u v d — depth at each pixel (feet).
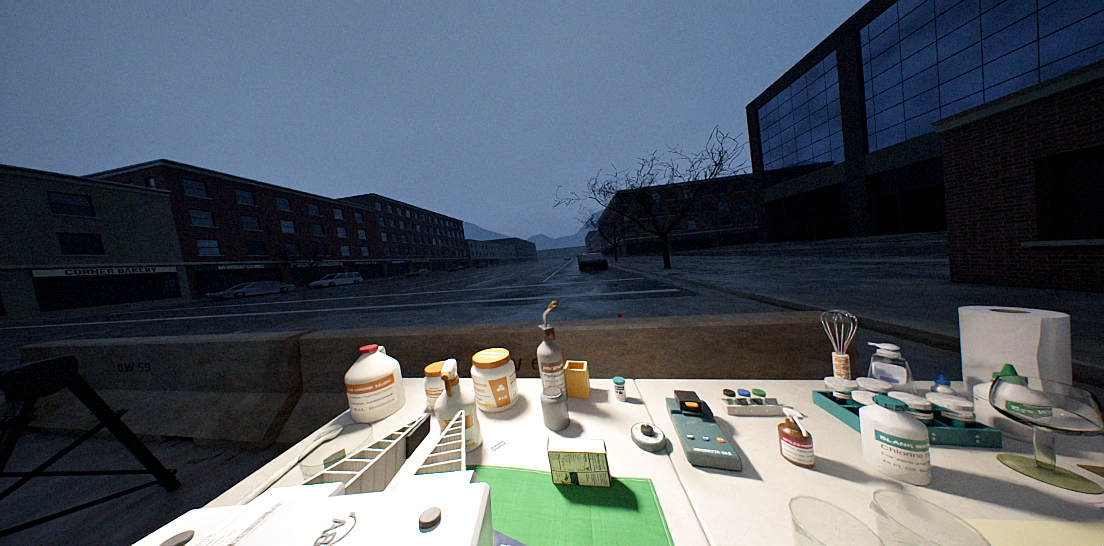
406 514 0.234
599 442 1.510
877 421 1.380
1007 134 11.065
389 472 0.407
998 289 11.259
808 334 3.558
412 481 0.305
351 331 5.329
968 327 1.930
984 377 1.883
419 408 2.449
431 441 1.966
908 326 7.826
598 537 1.195
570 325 4.325
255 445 4.716
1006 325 1.770
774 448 1.622
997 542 1.050
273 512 0.248
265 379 5.368
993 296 10.293
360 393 2.259
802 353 3.563
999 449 1.477
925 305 9.891
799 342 3.575
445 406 1.787
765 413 1.932
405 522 0.224
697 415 1.838
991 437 1.486
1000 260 11.719
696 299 14.643
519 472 1.603
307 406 4.987
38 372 2.764
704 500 1.330
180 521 0.244
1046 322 1.673
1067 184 10.125
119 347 6.303
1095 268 9.591
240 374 5.507
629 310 13.353
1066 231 10.284
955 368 5.422
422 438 0.518
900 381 1.989
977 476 1.332
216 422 5.127
